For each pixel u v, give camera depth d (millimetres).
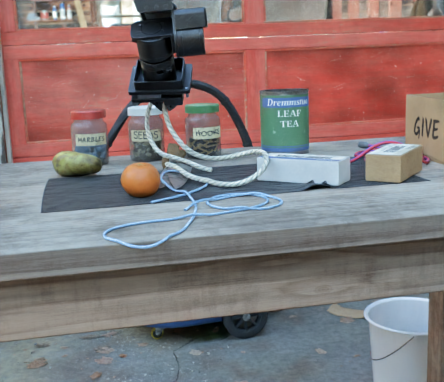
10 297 891
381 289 998
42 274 835
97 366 2324
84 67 3352
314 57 3576
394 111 3723
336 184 1127
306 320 2641
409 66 3691
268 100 1458
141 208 1028
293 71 3567
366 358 2303
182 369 2277
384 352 1928
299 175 1159
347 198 1040
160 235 874
